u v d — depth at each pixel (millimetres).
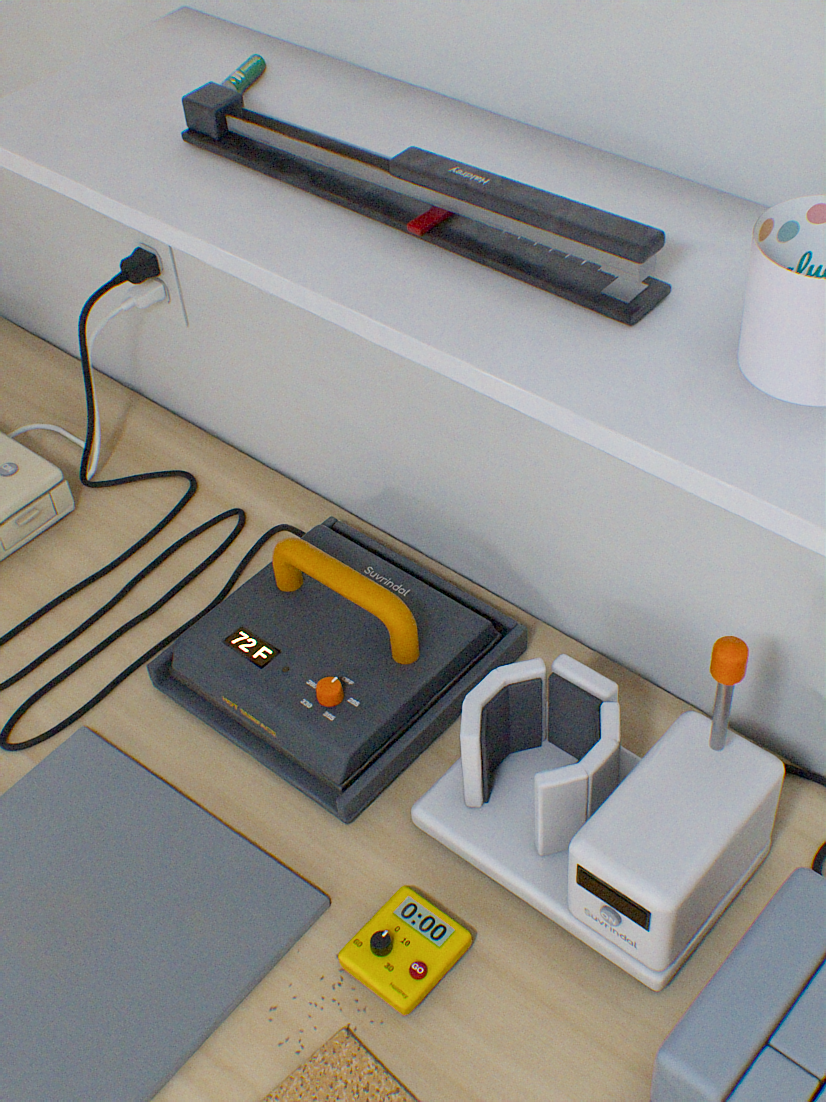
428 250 895
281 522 1483
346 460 1448
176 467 1558
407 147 991
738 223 894
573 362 802
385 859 1179
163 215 946
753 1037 898
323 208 940
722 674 979
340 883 1165
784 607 1125
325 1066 1047
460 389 1244
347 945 1100
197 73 1095
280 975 1109
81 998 1093
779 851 1159
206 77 1089
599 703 1128
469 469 1308
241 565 1431
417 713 1247
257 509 1500
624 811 1038
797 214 767
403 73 1059
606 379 789
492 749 1177
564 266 856
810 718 1186
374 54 1067
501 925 1127
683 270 860
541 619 1376
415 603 1302
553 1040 1056
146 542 1470
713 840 1016
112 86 1089
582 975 1092
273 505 1503
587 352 808
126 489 1537
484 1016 1073
